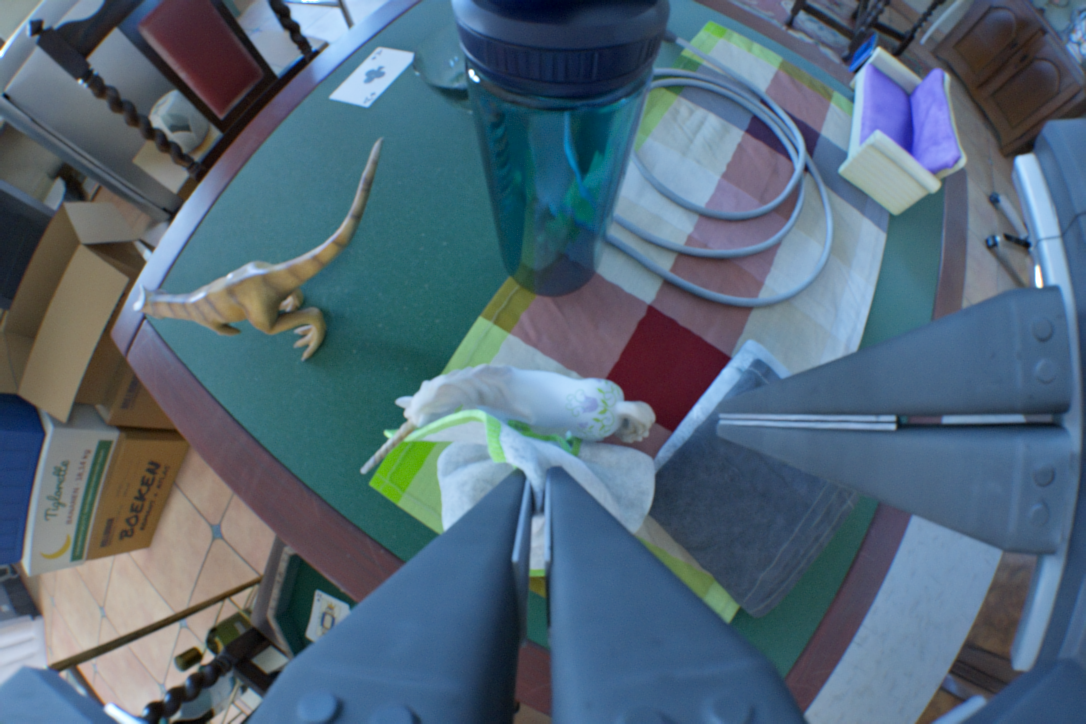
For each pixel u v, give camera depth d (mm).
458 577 54
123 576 863
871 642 389
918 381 63
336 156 294
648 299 272
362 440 255
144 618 842
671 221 283
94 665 768
